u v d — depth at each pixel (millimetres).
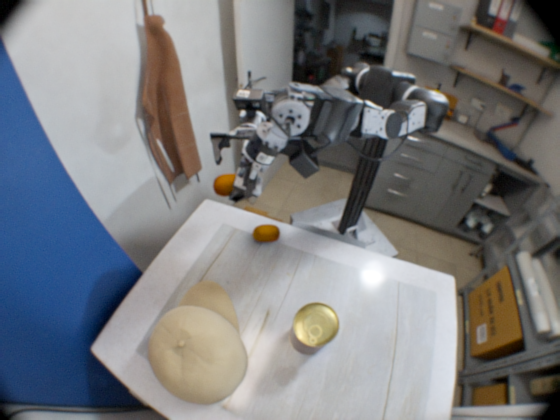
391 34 1145
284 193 1980
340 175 2183
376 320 411
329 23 4984
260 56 1164
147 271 493
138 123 766
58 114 439
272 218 1732
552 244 699
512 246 803
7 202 177
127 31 521
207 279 484
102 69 515
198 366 276
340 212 1161
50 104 401
